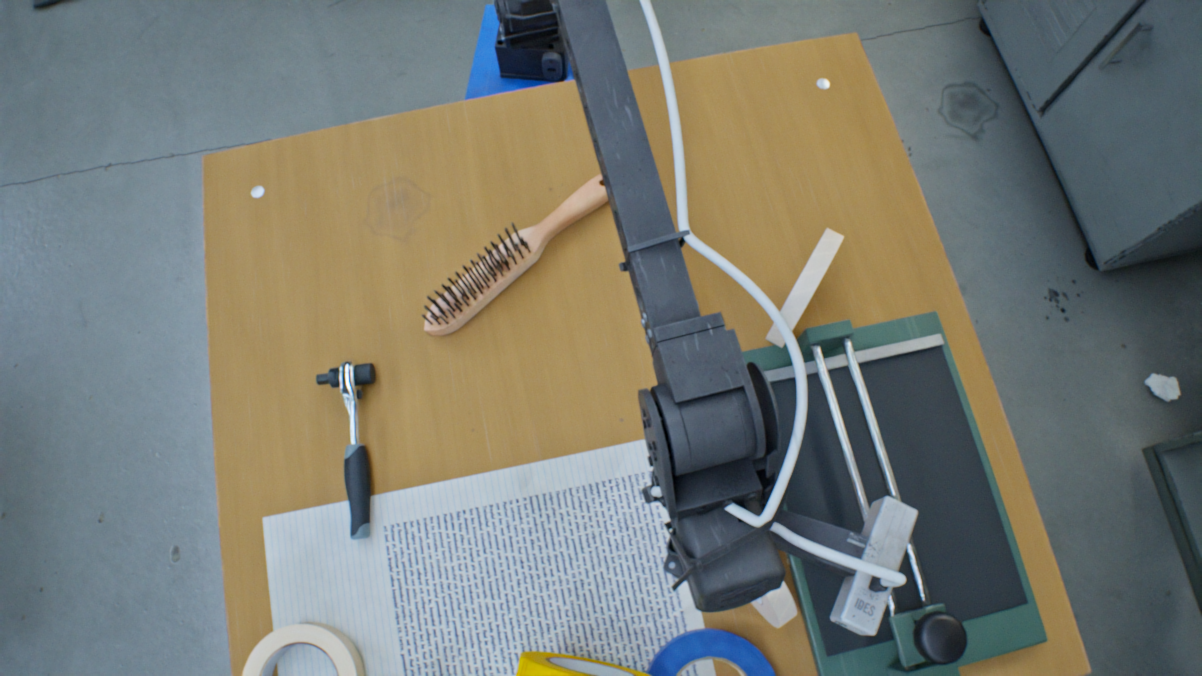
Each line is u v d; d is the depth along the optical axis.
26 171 1.927
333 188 0.858
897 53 2.005
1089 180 1.696
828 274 0.818
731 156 0.865
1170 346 1.741
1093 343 1.746
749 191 0.851
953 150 1.910
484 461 0.760
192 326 1.782
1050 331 1.756
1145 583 1.573
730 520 0.463
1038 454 1.666
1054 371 1.725
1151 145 1.488
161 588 1.593
